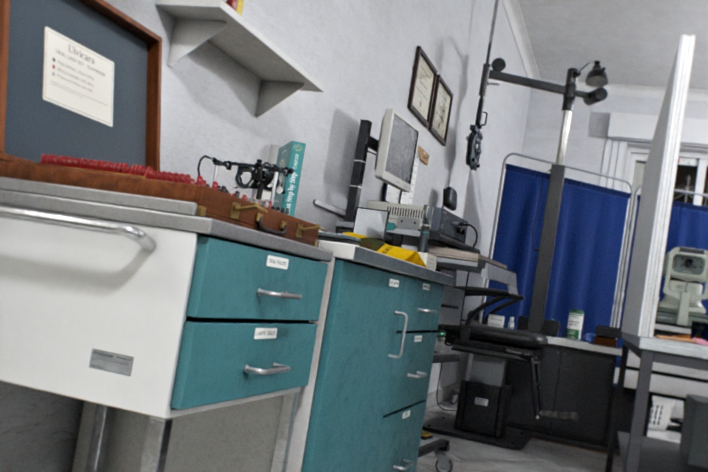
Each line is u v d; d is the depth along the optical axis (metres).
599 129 7.721
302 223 1.456
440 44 4.290
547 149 7.856
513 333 4.218
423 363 2.386
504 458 3.872
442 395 5.629
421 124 4.143
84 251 1.137
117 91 1.577
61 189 1.155
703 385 4.396
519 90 7.226
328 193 3.001
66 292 1.139
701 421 3.149
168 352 1.079
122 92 1.594
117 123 1.573
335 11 2.821
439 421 4.577
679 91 2.098
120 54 1.592
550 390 4.707
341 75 2.962
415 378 2.312
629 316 2.962
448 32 4.422
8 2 1.254
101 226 1.067
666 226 2.074
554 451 4.309
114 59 1.572
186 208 1.088
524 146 7.928
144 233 1.075
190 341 1.079
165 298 1.089
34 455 1.621
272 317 1.321
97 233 1.133
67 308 1.136
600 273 5.832
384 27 3.359
